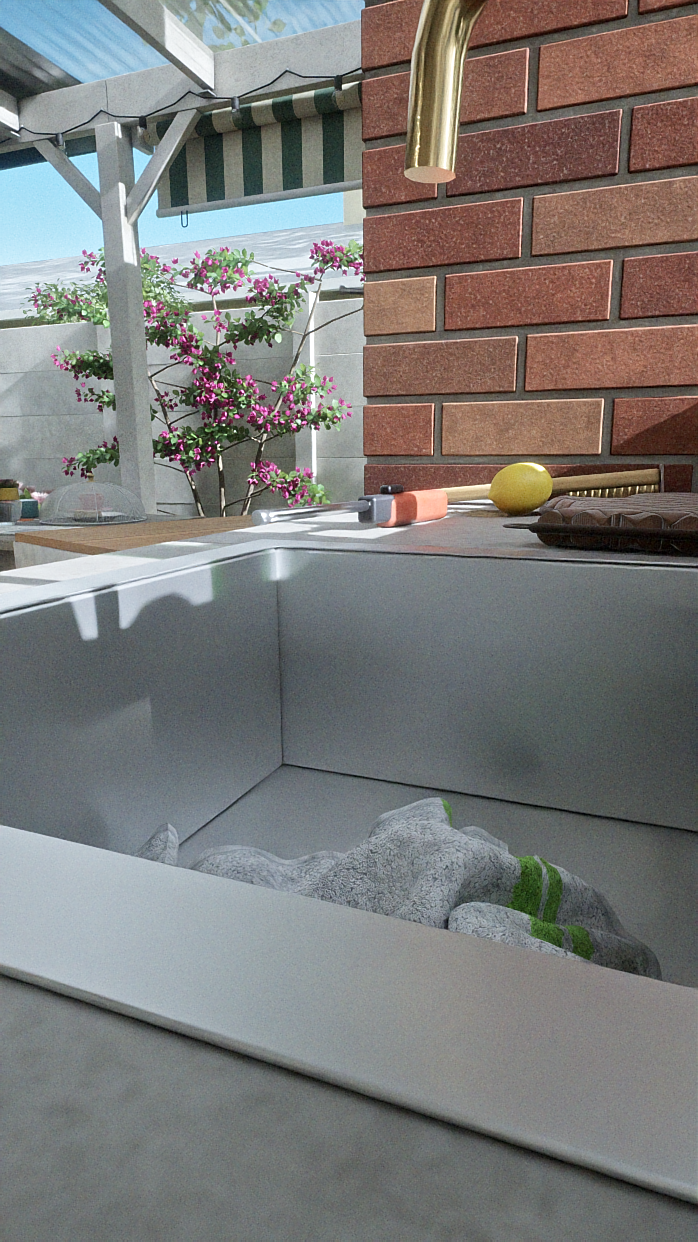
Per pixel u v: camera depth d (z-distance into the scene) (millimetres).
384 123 1041
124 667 413
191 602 465
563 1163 75
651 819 496
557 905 364
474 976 99
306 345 4719
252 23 2510
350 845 475
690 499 637
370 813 517
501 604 504
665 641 469
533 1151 76
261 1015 92
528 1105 79
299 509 583
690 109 907
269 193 2756
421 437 1113
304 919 111
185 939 106
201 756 489
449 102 264
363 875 366
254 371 4938
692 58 896
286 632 571
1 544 1995
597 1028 90
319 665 566
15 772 349
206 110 2683
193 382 4724
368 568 535
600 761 501
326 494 4743
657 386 983
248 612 528
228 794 523
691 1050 86
